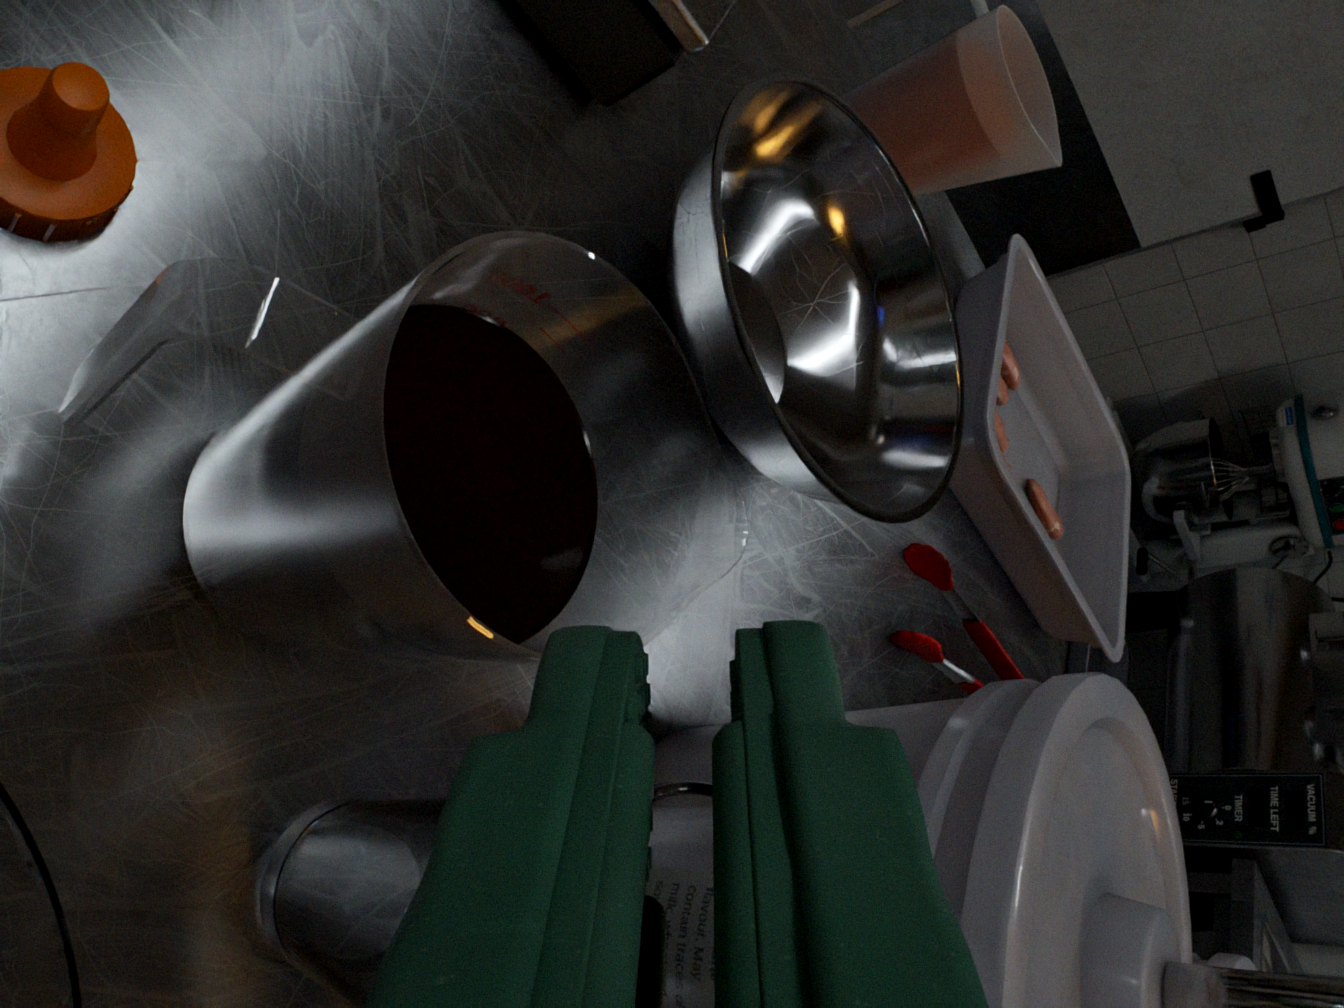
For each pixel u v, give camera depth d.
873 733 0.078
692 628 0.440
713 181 0.368
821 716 0.081
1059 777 0.260
